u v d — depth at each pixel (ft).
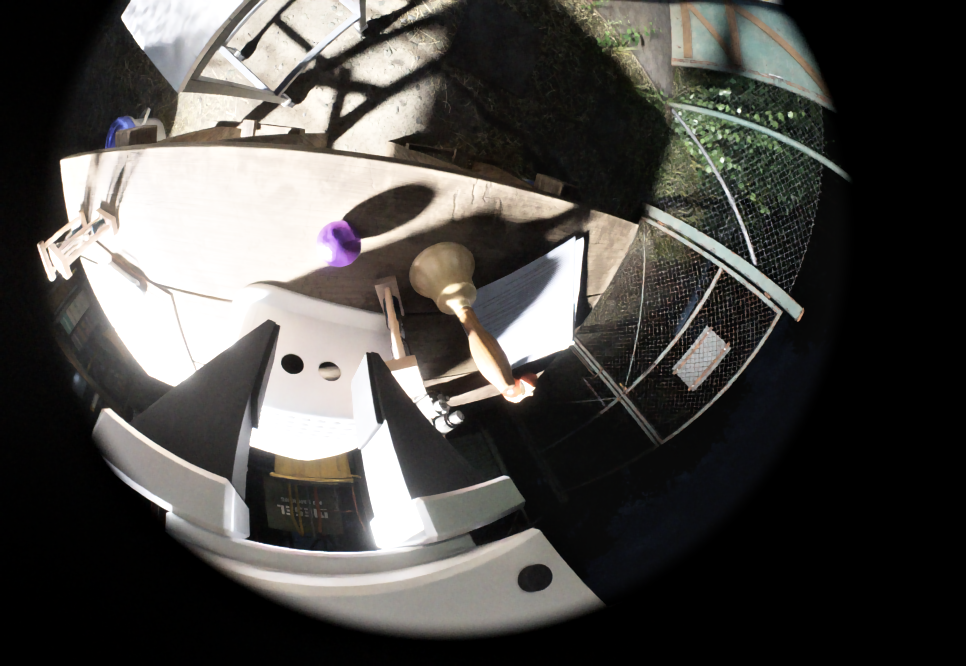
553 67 3.145
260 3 1.109
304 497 3.187
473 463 7.099
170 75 0.397
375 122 2.847
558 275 1.118
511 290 1.041
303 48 2.025
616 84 3.634
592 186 4.678
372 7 2.029
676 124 4.681
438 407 1.180
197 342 0.653
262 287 0.664
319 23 1.918
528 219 0.927
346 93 2.536
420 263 0.820
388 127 2.935
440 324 1.051
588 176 4.500
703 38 2.146
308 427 0.506
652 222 5.338
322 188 0.625
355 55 2.323
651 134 4.697
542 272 1.060
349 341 0.764
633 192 5.421
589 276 1.332
